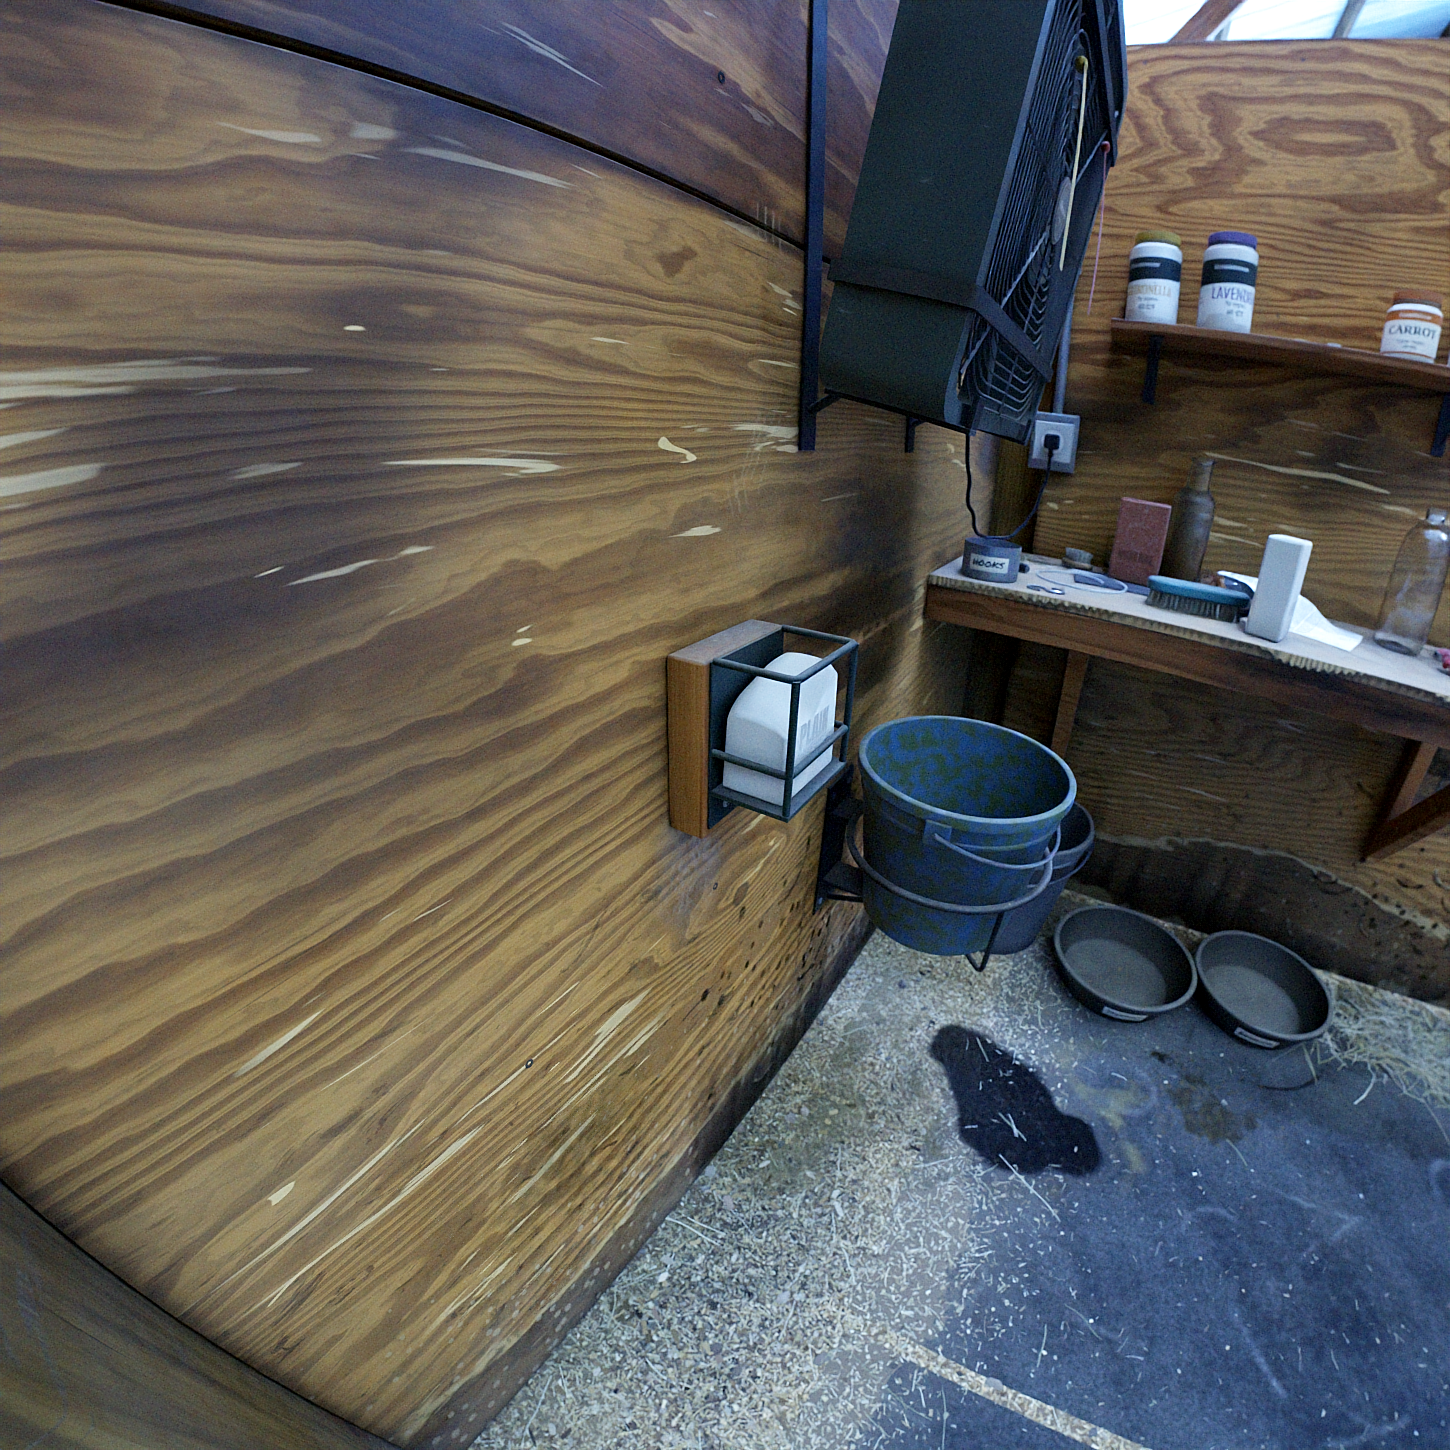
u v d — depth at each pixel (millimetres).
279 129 184
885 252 434
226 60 157
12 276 135
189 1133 259
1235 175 851
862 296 459
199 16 143
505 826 420
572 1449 581
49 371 155
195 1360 237
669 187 371
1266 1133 921
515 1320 585
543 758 435
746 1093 1030
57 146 129
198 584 225
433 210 254
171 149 158
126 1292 224
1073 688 1173
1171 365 1073
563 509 390
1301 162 775
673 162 366
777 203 473
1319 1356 572
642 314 392
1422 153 652
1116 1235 810
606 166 325
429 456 302
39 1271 164
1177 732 1333
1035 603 1022
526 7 241
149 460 195
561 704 437
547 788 446
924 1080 1131
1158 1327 668
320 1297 347
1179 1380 596
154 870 233
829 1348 707
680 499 484
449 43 221
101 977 216
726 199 421
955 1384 646
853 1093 1113
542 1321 640
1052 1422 583
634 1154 725
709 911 713
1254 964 1287
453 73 230
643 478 443
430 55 217
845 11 462
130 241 160
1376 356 749
